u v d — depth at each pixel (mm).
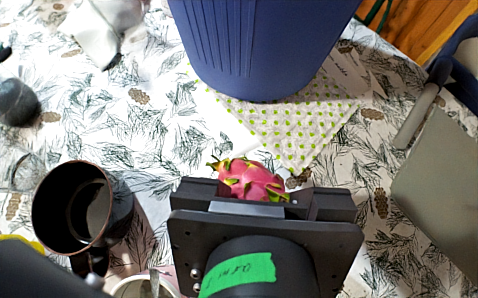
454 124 365
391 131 353
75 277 52
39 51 390
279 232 105
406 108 373
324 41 241
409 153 337
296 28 203
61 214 262
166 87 364
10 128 321
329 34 232
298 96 363
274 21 193
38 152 309
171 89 363
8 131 318
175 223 108
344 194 134
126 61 383
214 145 328
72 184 276
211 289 87
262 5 177
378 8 824
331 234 103
